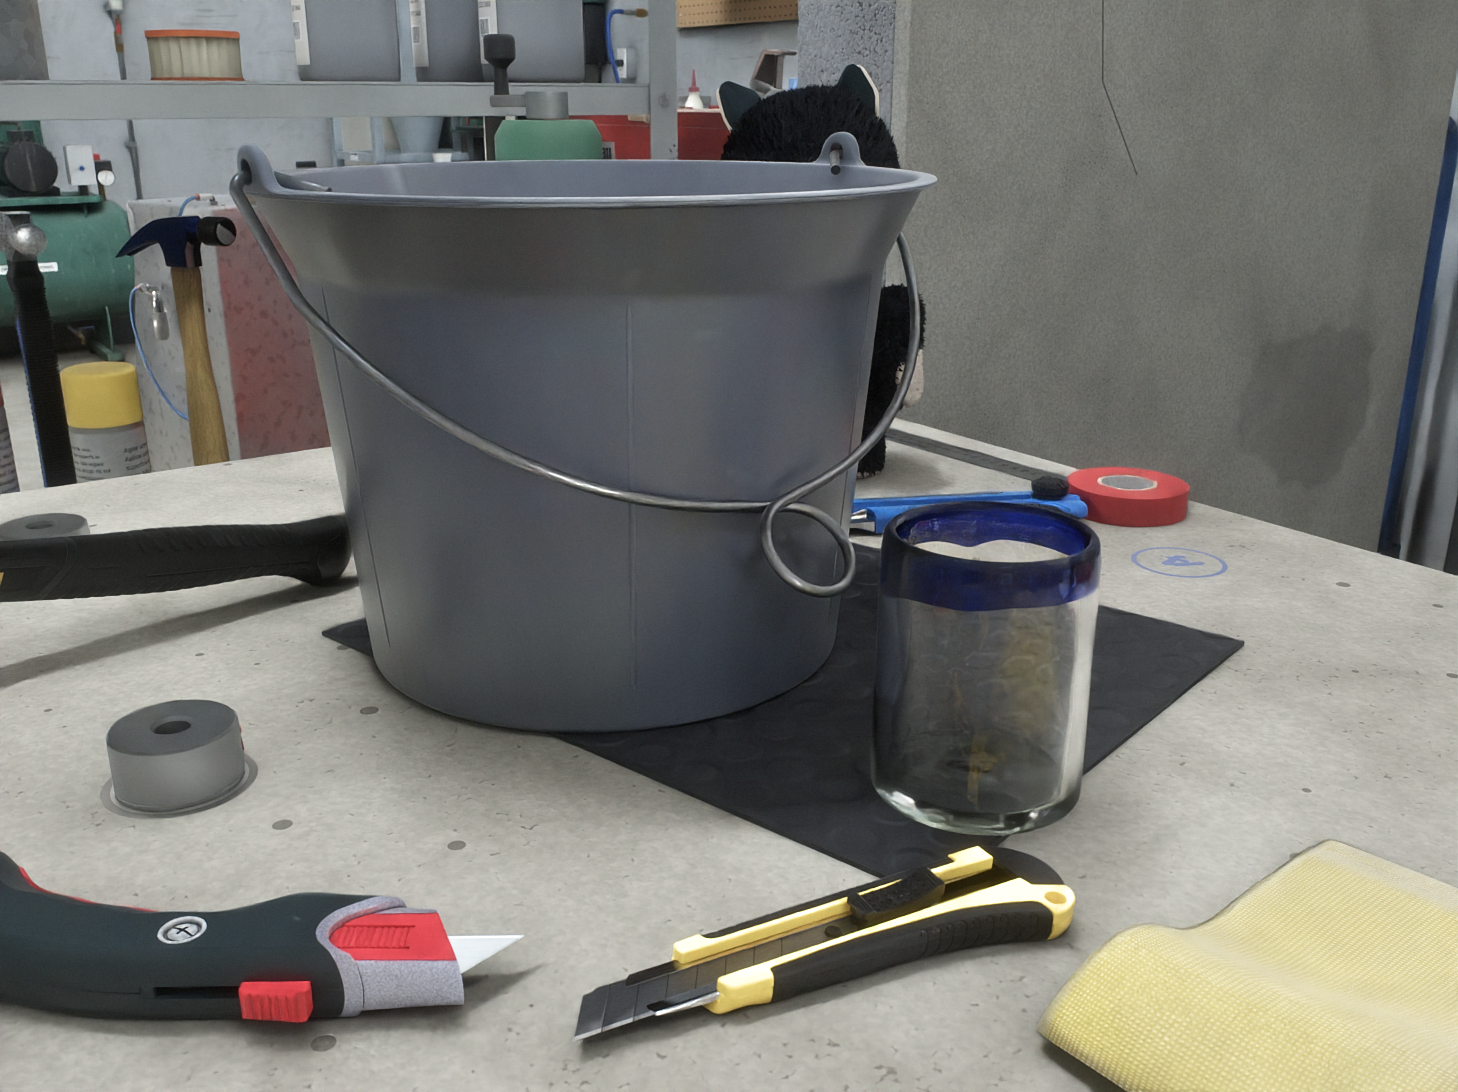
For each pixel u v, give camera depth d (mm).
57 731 581
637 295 496
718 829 504
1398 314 1720
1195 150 1403
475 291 495
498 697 571
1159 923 446
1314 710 602
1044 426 1383
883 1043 390
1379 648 670
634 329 501
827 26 1230
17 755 560
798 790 528
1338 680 633
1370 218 1625
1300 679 634
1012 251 1288
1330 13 1472
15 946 395
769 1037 392
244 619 706
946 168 1211
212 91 1101
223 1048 387
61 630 691
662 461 526
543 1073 378
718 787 530
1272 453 1639
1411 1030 355
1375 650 668
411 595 573
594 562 539
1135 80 1322
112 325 5563
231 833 501
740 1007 401
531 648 557
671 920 448
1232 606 726
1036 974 420
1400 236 1674
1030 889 442
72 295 4980
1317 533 1750
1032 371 1350
